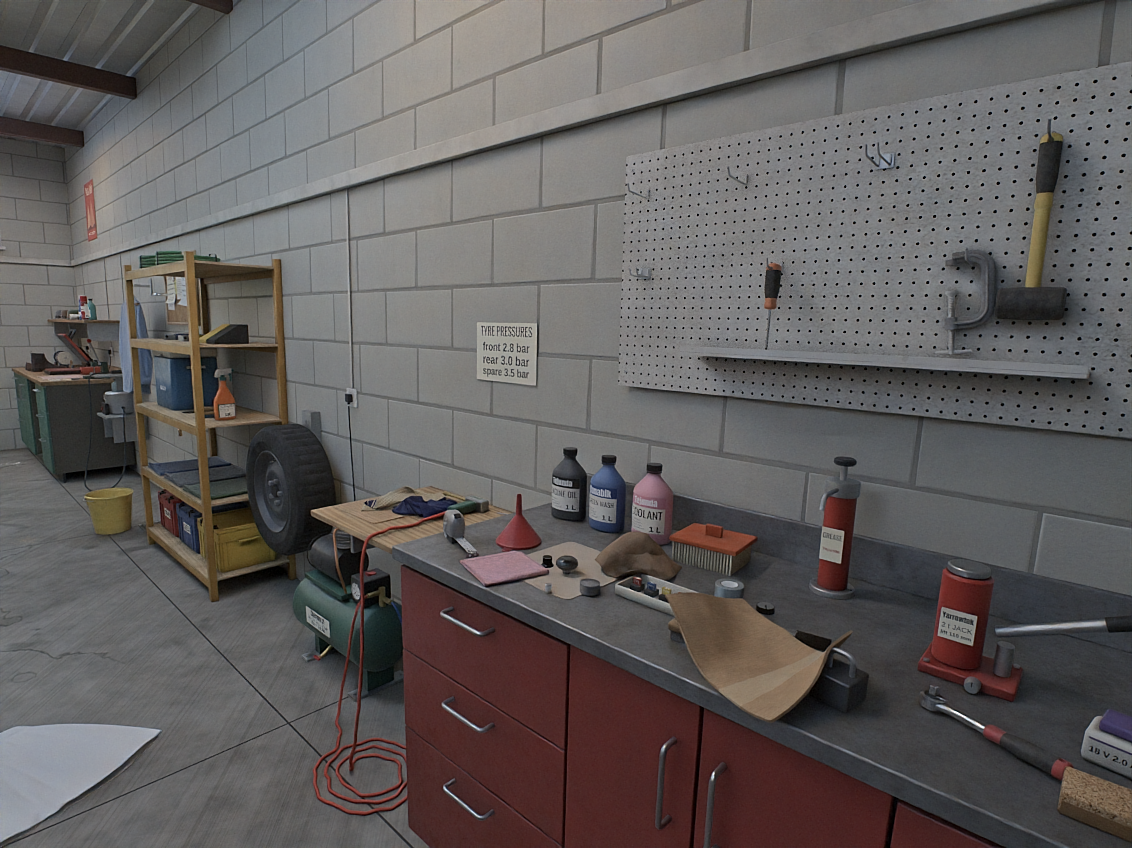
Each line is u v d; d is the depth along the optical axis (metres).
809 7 1.322
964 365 1.100
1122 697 0.921
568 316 1.892
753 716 0.887
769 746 0.891
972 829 0.705
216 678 2.478
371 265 2.611
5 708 2.220
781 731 0.859
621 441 1.805
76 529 4.167
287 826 1.751
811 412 1.420
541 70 1.859
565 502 1.736
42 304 6.657
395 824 1.775
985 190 1.128
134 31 3.898
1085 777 0.708
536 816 1.273
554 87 1.832
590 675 1.122
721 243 1.499
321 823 1.767
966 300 1.169
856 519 1.376
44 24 3.807
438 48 2.172
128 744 2.025
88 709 2.241
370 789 1.909
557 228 1.884
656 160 1.596
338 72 2.633
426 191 2.303
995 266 1.131
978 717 0.872
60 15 3.673
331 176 2.700
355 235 2.672
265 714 2.260
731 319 1.504
